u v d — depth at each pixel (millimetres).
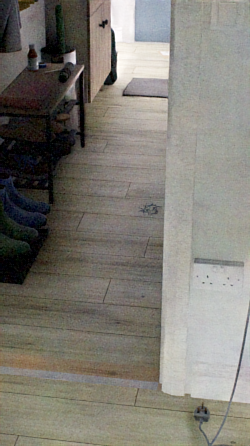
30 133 3864
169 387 2627
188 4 2093
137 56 6310
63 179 4184
